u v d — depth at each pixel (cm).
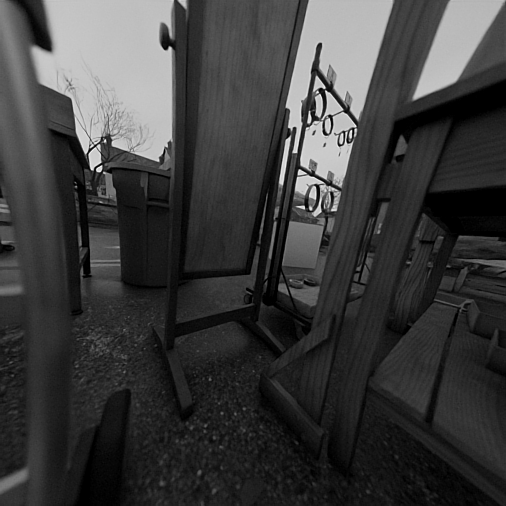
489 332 66.1
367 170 36.0
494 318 65.3
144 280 130.7
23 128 15.0
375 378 38.0
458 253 239.7
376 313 36.3
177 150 51.2
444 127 29.6
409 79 32.0
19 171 15.3
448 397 36.9
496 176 26.9
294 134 85.0
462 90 26.8
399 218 33.3
